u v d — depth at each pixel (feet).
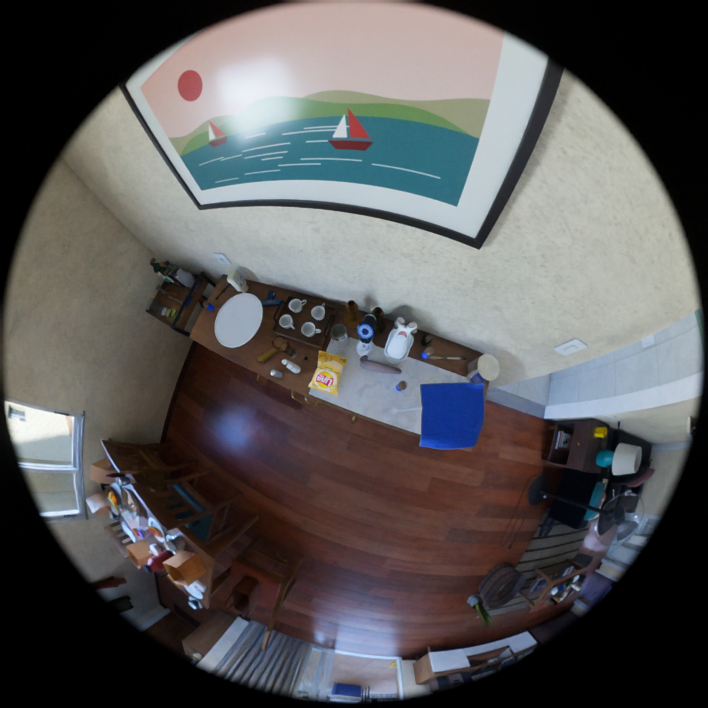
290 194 1.257
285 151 0.885
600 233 0.486
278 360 2.807
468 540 3.722
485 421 4.751
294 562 3.862
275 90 0.458
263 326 2.977
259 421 5.189
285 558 3.909
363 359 2.628
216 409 5.346
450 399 2.484
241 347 2.909
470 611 2.482
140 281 3.297
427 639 2.090
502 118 0.346
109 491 2.143
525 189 0.634
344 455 4.821
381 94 0.454
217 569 3.589
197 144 0.775
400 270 1.815
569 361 1.699
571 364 1.720
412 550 3.838
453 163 0.695
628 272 0.466
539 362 2.105
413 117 0.533
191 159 0.914
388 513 4.275
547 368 2.120
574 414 3.280
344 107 0.559
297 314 2.962
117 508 1.836
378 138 0.704
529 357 2.132
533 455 4.240
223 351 2.915
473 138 0.516
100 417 2.567
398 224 1.318
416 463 4.626
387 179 0.947
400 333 2.378
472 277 1.489
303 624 2.795
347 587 3.503
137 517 2.119
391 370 2.556
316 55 0.262
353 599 3.304
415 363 2.658
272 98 0.508
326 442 4.943
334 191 1.148
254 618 2.748
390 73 0.333
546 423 4.456
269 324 2.978
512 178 0.584
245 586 2.181
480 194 0.787
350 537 4.112
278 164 0.994
